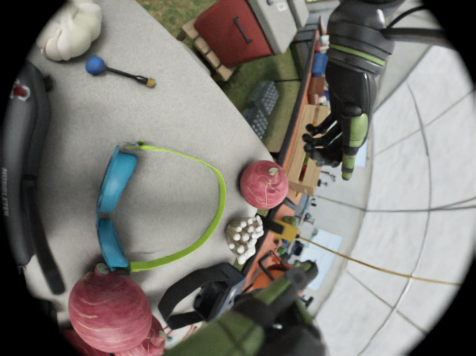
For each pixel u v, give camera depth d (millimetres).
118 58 60
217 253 262
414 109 1044
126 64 69
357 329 647
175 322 152
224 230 263
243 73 1134
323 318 1463
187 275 193
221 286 200
